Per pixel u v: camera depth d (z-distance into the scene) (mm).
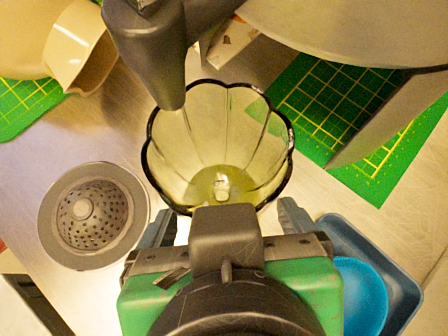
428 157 338
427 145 342
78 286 292
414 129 346
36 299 369
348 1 128
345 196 323
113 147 337
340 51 154
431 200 323
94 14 286
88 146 337
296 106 353
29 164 329
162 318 85
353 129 345
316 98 357
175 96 162
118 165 328
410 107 214
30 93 353
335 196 323
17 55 272
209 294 83
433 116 351
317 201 321
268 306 79
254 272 97
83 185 303
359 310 274
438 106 356
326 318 105
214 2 137
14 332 331
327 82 363
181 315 80
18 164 329
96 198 292
